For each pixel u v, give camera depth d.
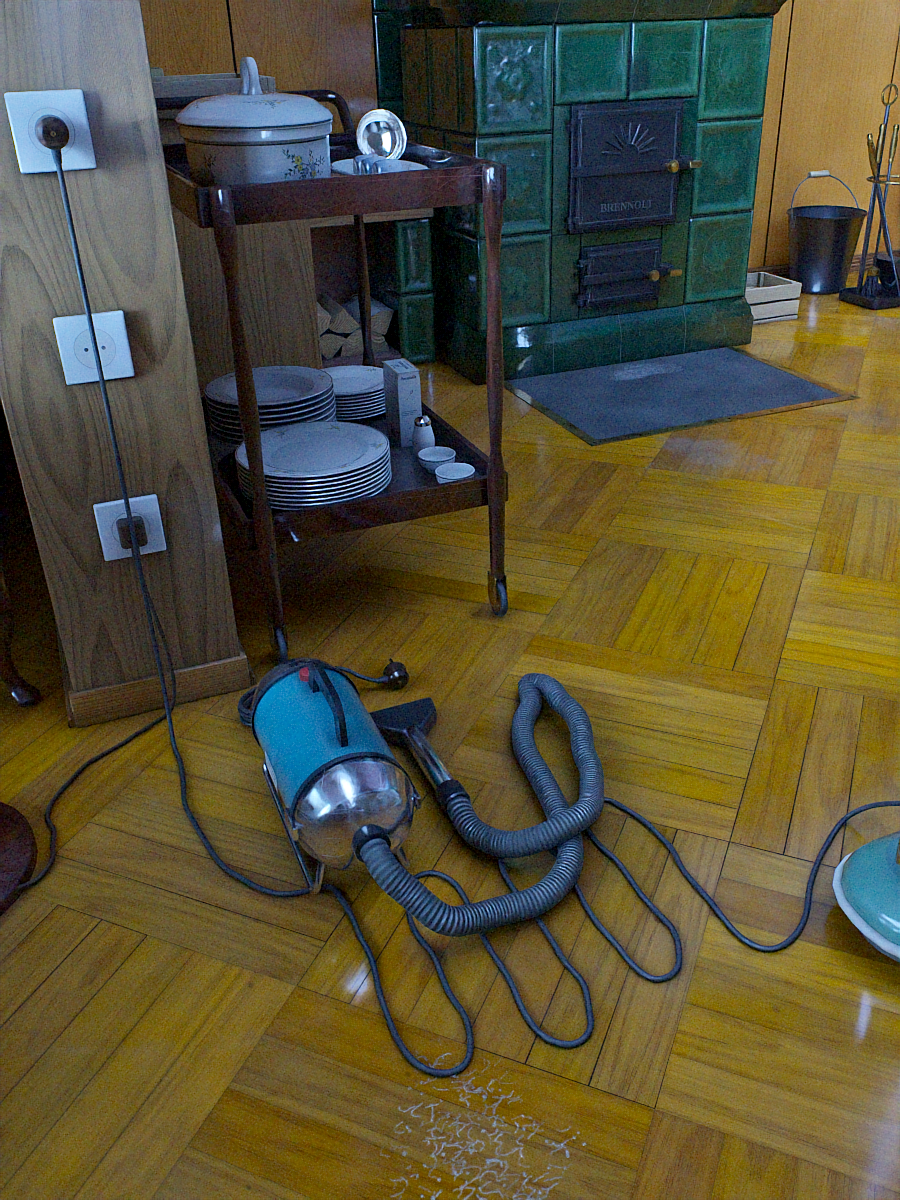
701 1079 0.998
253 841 1.308
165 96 2.017
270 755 1.269
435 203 1.453
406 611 1.809
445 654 1.683
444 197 1.454
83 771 1.441
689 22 2.719
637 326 3.044
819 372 2.942
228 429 1.848
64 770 1.445
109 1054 1.041
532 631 1.738
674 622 1.751
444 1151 0.941
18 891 1.233
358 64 3.080
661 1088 0.991
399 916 1.191
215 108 1.378
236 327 1.400
